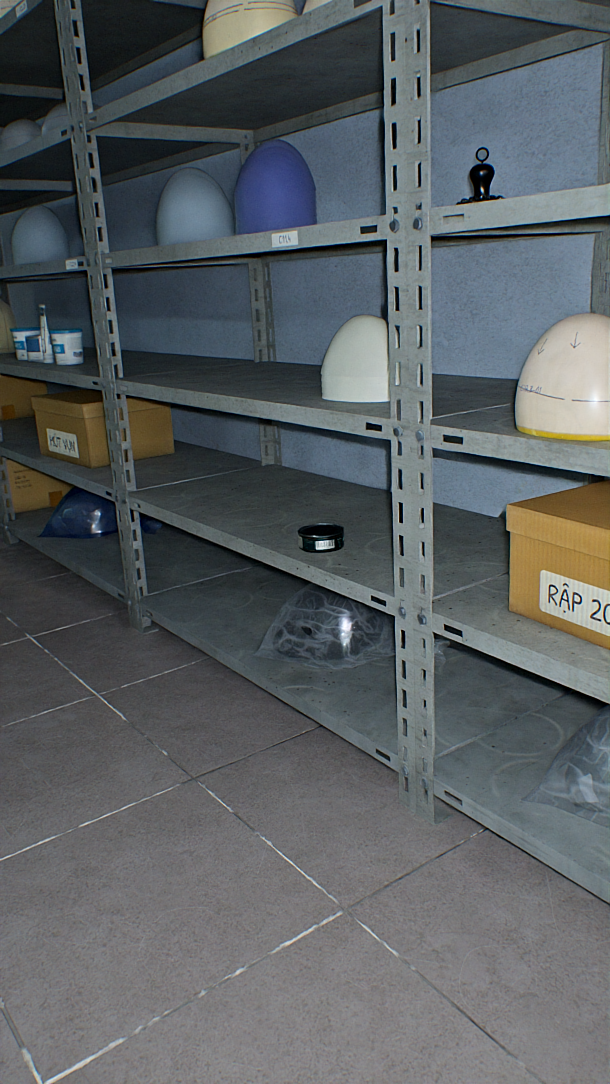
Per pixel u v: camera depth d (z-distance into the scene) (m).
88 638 2.141
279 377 1.837
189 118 1.887
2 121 3.249
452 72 1.561
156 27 2.175
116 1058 0.971
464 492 1.911
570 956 1.079
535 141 1.577
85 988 1.070
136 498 2.013
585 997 1.018
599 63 1.448
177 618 2.010
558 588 1.141
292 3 1.388
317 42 1.339
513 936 1.115
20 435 3.004
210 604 2.087
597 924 1.128
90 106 1.846
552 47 1.391
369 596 1.357
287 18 1.373
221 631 1.921
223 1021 1.011
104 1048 0.985
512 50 1.451
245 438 2.616
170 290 2.798
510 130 1.616
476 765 1.348
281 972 1.077
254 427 2.562
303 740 1.613
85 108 1.994
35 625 2.243
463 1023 0.991
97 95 2.918
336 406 1.377
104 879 1.263
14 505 3.046
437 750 1.396
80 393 2.572
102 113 1.738
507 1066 0.936
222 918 1.173
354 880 1.233
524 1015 0.998
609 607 1.075
